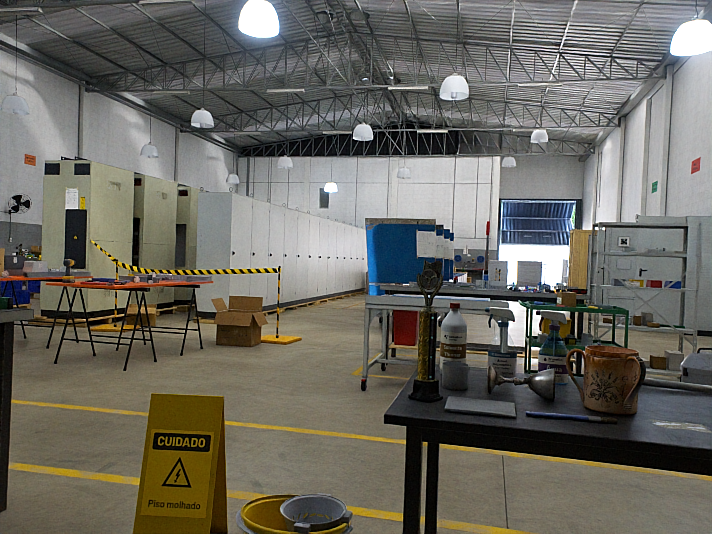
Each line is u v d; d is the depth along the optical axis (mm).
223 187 30014
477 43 17387
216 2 15611
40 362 5642
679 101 15415
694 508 2748
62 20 15870
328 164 30188
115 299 8122
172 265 10417
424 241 8589
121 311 9074
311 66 20719
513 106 23418
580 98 20978
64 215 8365
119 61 18825
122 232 8989
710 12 12868
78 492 2662
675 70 15908
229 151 30542
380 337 8273
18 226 17279
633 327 5720
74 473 2882
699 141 13771
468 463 3204
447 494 2768
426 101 24901
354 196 29872
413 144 29286
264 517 2022
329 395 4659
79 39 17018
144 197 9514
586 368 1530
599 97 20522
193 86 21603
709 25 8497
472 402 1513
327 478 2909
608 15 14262
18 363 5564
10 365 2459
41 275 6362
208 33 17343
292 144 30801
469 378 1856
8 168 16867
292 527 1831
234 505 2565
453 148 28804
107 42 17360
